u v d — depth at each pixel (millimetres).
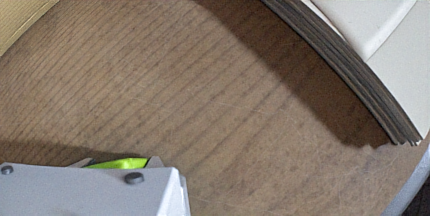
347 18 115
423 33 103
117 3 183
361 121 131
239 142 143
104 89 167
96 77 170
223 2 167
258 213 130
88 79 171
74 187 72
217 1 168
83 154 158
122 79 166
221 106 150
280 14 152
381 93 108
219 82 154
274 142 139
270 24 158
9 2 162
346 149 129
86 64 175
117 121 160
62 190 69
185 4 172
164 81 161
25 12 182
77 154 159
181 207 81
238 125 146
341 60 129
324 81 142
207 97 153
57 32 189
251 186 135
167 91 159
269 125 142
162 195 66
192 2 172
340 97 138
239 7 164
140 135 155
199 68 159
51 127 168
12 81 187
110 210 59
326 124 136
